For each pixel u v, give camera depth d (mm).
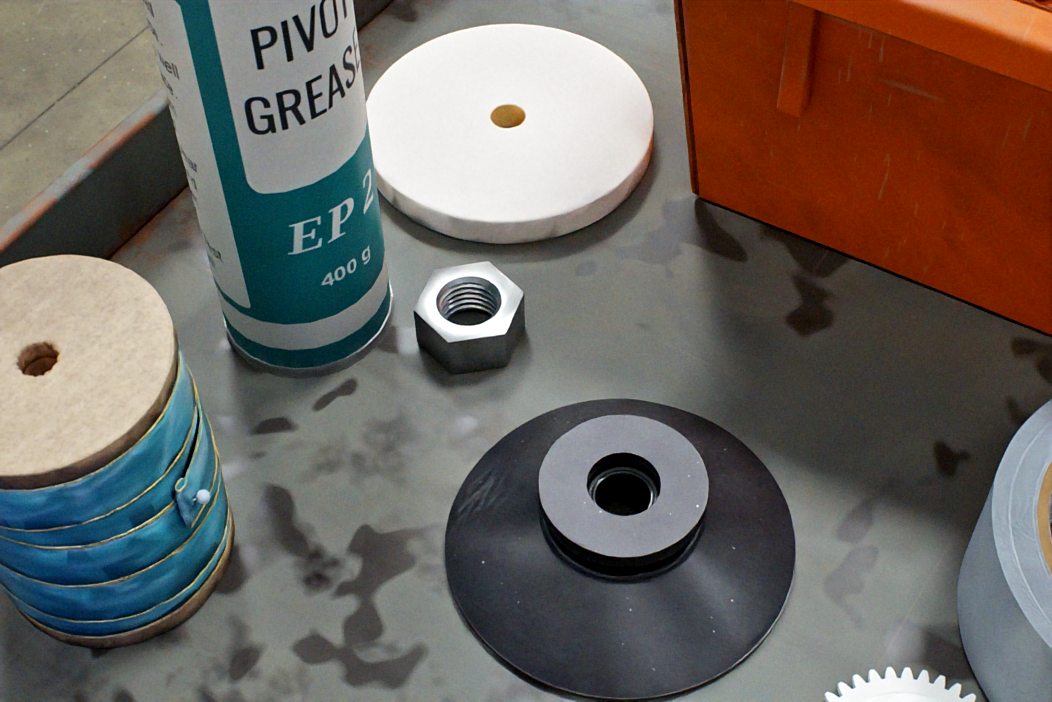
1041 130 413
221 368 479
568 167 515
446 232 510
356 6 570
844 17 399
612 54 551
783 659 412
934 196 457
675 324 486
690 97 480
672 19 581
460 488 446
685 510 406
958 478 447
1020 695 383
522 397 470
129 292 384
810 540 435
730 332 484
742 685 407
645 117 529
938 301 490
